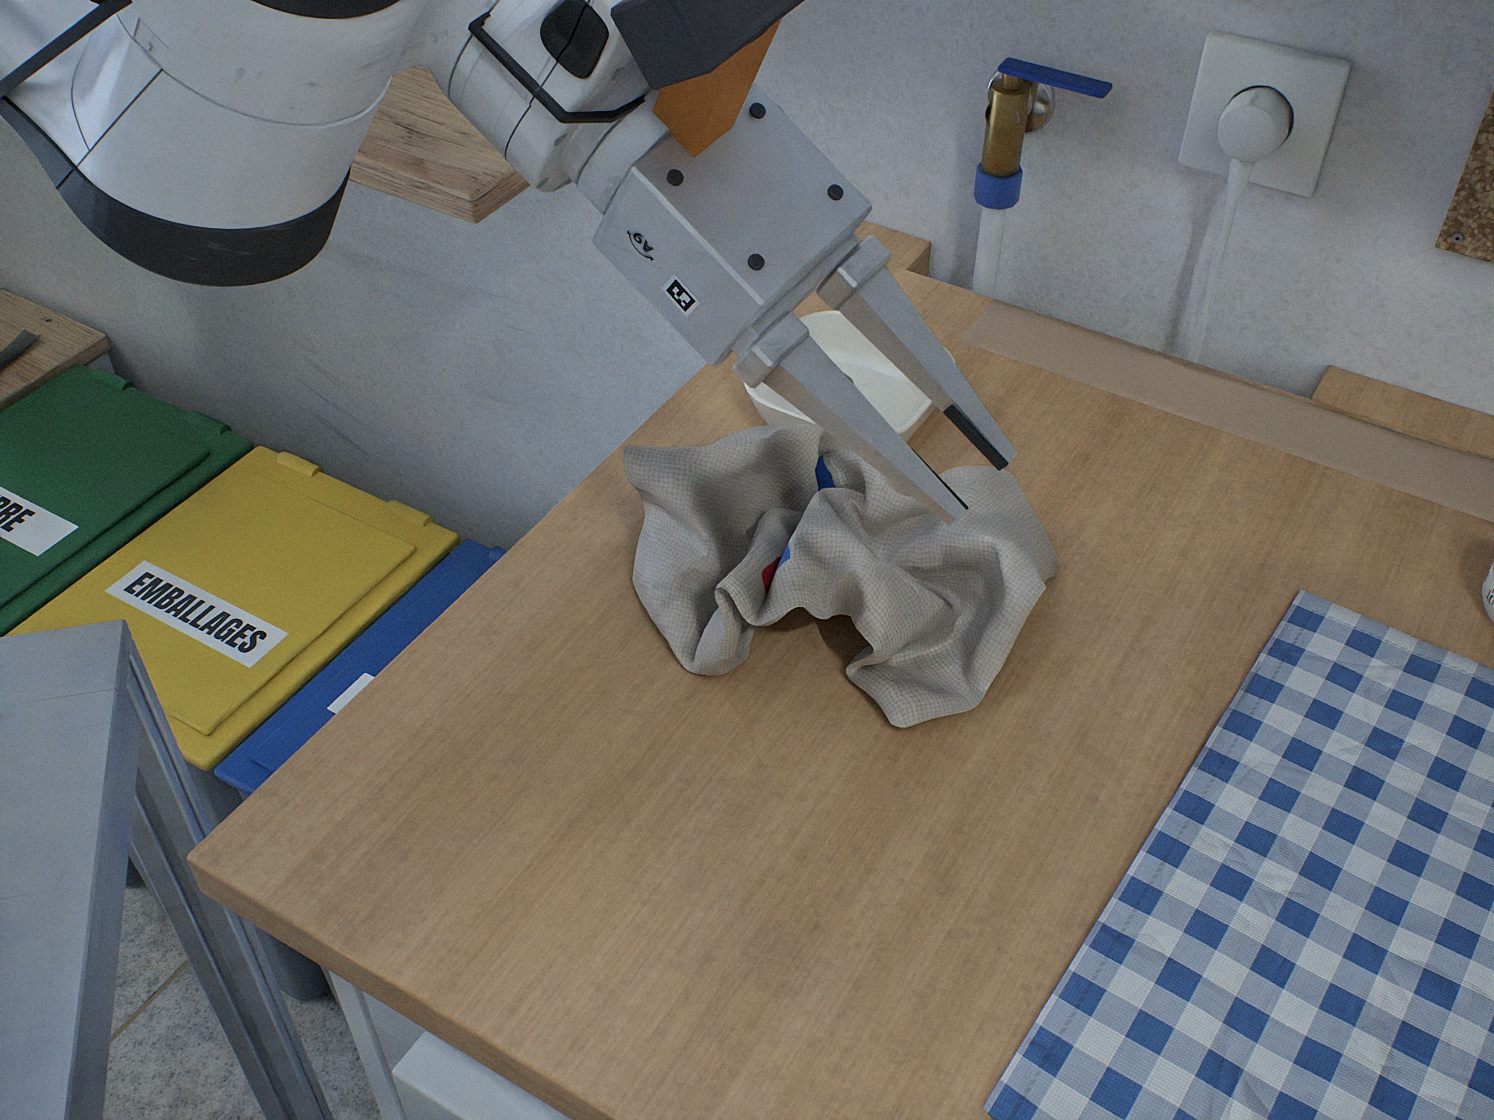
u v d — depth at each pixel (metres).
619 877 0.654
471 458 1.499
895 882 0.653
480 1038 0.601
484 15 0.513
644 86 0.527
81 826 0.785
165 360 1.703
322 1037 1.570
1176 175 0.915
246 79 0.467
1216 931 0.629
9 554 1.438
